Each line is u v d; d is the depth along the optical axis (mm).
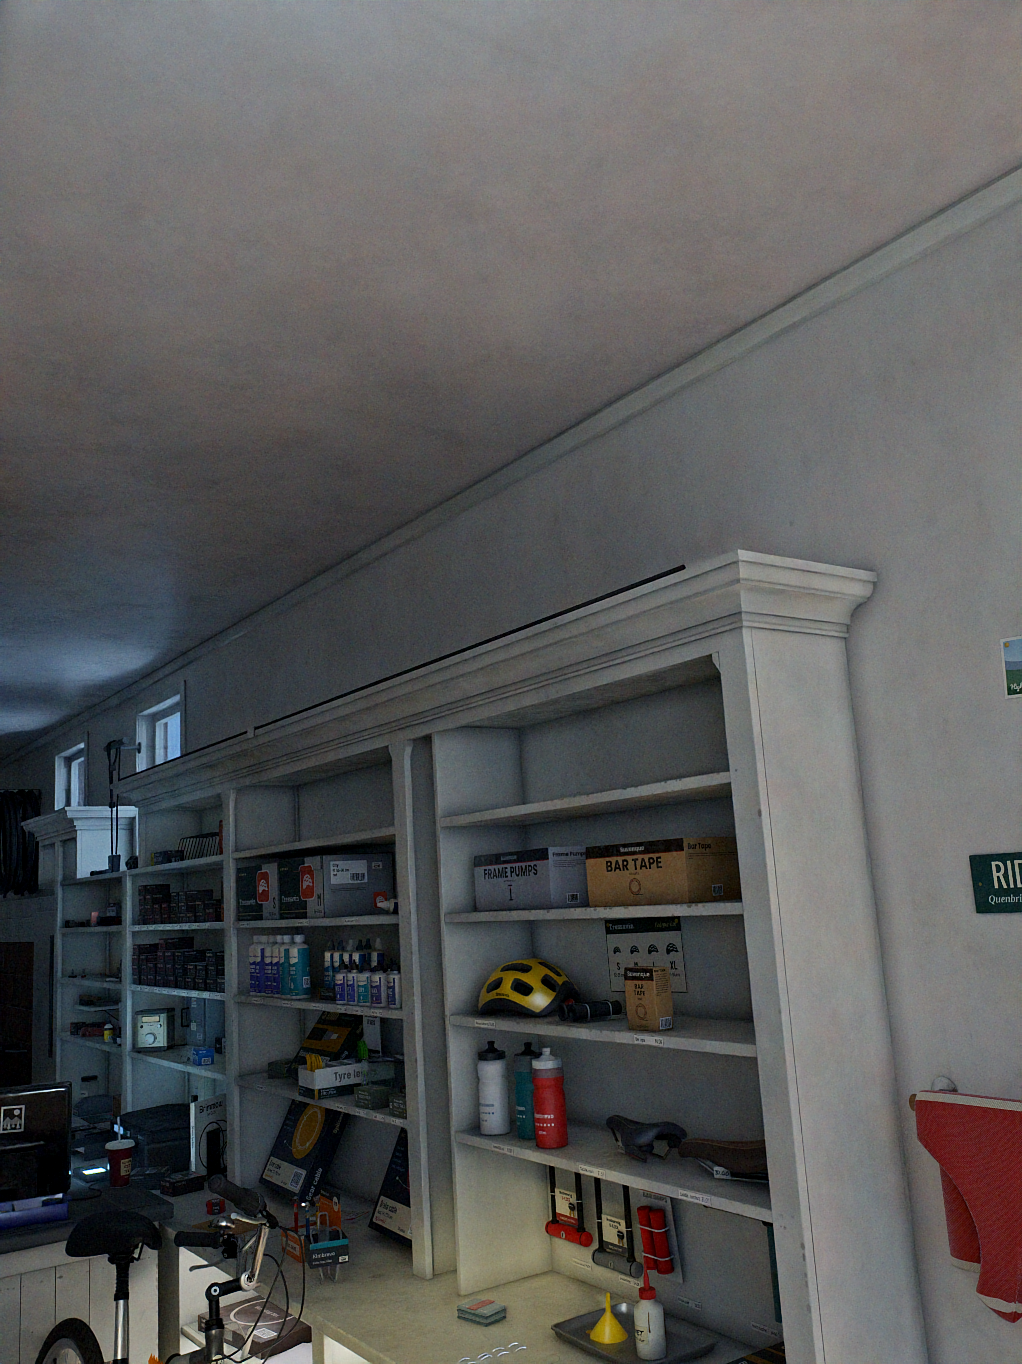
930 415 2165
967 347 2109
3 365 2514
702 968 2552
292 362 2581
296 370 2621
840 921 2138
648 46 1674
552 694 2606
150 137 1805
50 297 2251
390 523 3725
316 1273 3005
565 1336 2444
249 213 2018
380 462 3201
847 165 1985
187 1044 4908
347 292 2299
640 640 2343
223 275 2210
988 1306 1826
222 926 4153
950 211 2124
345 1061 3589
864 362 2299
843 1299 1966
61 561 3913
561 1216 2849
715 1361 2305
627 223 2118
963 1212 1916
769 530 2480
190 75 1677
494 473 3323
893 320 2247
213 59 1648
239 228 2061
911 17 1648
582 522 3019
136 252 2116
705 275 2317
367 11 1576
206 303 2308
